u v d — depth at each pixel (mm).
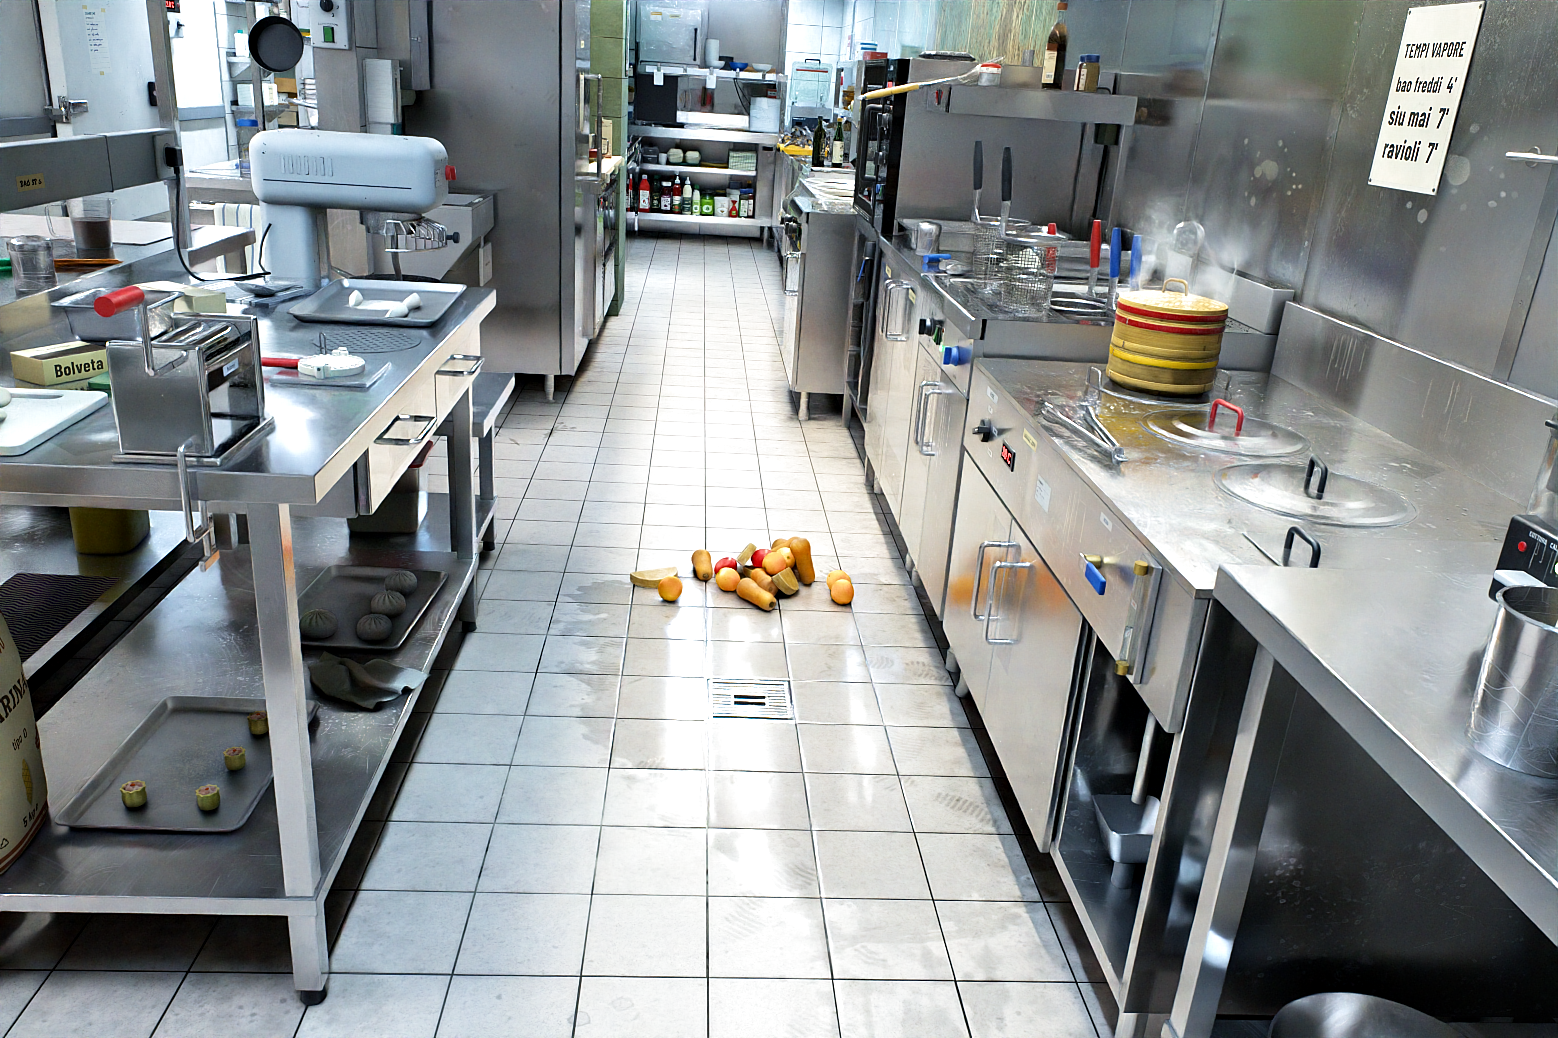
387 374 1918
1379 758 1033
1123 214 3680
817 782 2416
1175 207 3281
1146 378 2323
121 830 1807
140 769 1959
